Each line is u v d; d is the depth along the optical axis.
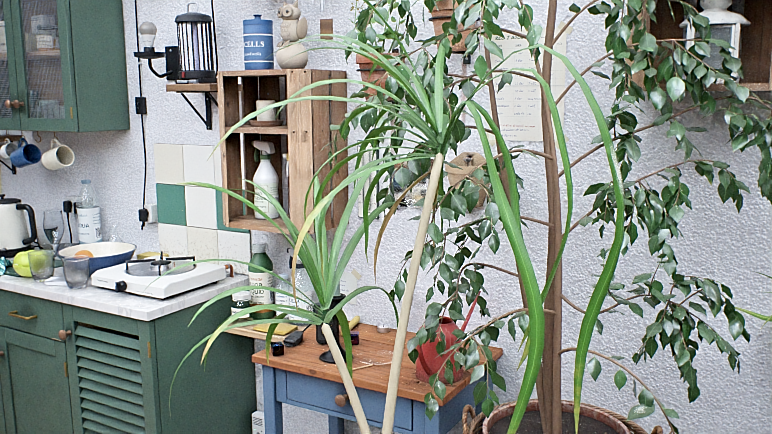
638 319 1.895
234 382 2.508
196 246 2.651
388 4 2.124
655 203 1.488
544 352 1.712
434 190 1.268
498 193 1.188
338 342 2.007
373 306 2.312
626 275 1.895
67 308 2.342
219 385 2.442
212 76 2.389
